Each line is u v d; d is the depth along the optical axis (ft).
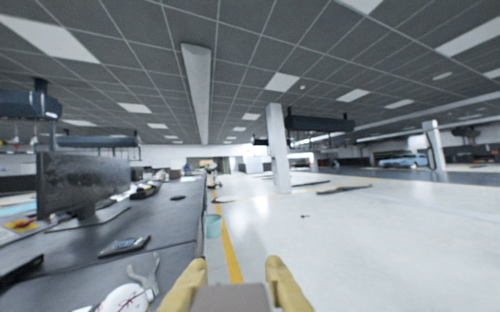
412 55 7.646
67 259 1.166
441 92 12.521
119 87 9.156
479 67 9.074
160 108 12.726
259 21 5.361
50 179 1.466
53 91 9.208
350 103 13.934
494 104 16.591
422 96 13.171
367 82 10.172
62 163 1.605
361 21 5.577
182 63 7.327
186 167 11.146
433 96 13.307
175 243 1.324
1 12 4.616
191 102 11.860
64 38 5.607
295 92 11.089
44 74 7.594
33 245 1.426
